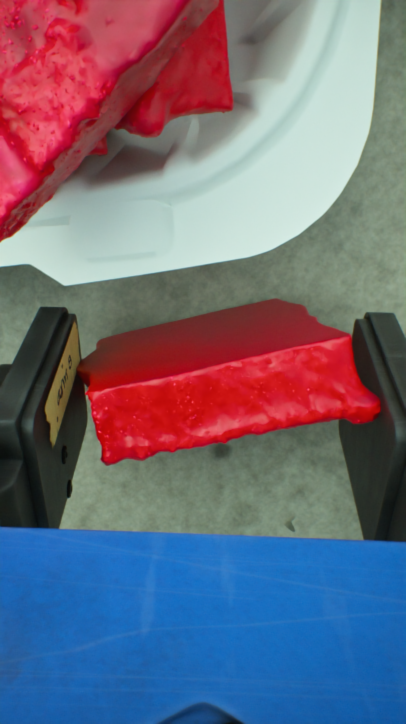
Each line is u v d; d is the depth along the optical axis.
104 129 0.085
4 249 0.115
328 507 0.163
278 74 0.098
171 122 0.131
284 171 0.102
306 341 0.109
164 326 0.152
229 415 0.111
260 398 0.110
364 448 0.120
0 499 0.099
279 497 0.163
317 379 0.108
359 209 0.149
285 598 0.059
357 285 0.152
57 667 0.053
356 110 0.097
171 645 0.055
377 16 0.094
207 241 0.107
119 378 0.116
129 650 0.054
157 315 0.158
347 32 0.095
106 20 0.071
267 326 0.126
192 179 0.102
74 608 0.058
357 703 0.050
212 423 0.111
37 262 0.114
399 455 0.101
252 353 0.110
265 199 0.103
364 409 0.108
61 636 0.056
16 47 0.074
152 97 0.088
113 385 0.112
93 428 0.165
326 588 0.059
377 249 0.150
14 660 0.054
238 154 0.100
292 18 0.101
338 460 0.160
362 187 0.148
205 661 0.053
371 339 0.121
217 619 0.057
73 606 0.058
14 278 0.160
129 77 0.077
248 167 0.102
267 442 0.161
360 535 0.163
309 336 0.112
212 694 0.051
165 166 0.104
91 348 0.161
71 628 0.056
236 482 0.164
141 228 0.107
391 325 0.123
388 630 0.056
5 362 0.164
